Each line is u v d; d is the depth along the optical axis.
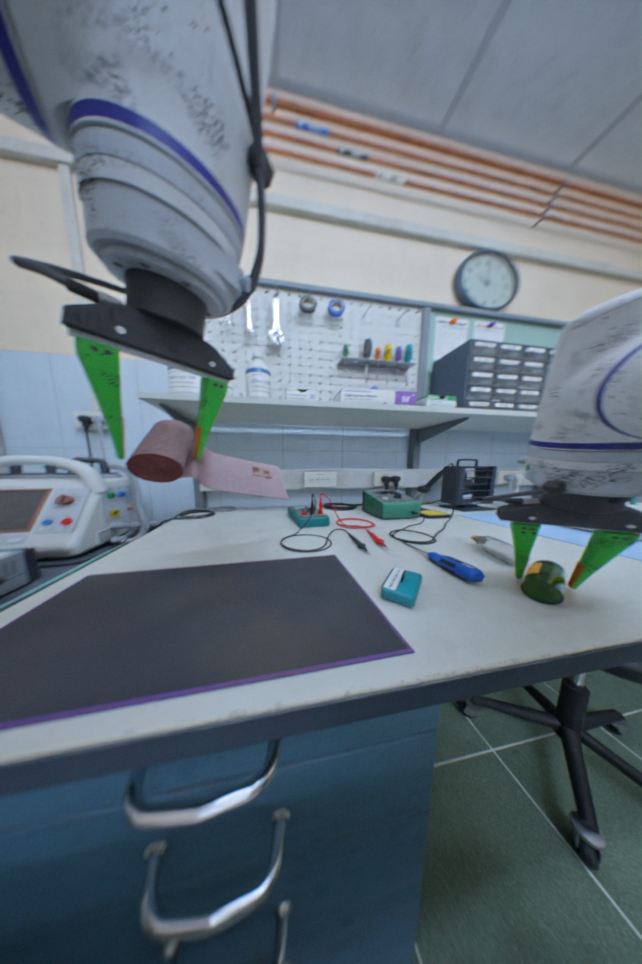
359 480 0.843
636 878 0.431
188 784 0.187
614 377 0.137
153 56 0.100
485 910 0.400
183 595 0.257
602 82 0.677
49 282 0.661
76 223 0.644
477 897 0.413
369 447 0.913
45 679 0.155
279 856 0.184
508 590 0.269
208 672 0.160
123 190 0.118
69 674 0.159
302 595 0.257
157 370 0.741
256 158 0.136
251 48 0.102
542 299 0.951
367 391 0.612
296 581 0.288
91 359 0.155
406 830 0.244
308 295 0.755
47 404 0.703
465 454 0.998
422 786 0.238
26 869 0.173
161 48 0.100
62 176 0.620
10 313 0.656
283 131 0.705
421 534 0.497
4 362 0.669
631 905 0.405
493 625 0.210
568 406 0.176
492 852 0.461
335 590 0.267
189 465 0.249
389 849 0.244
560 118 0.746
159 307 0.156
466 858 0.454
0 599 0.330
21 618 0.218
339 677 0.158
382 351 0.827
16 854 0.170
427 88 0.687
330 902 0.240
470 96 0.702
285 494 0.315
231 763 0.191
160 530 0.534
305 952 0.245
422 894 0.416
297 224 0.750
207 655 0.175
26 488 0.495
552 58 0.637
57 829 0.172
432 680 0.158
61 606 0.237
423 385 0.862
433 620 0.217
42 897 0.179
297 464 0.871
